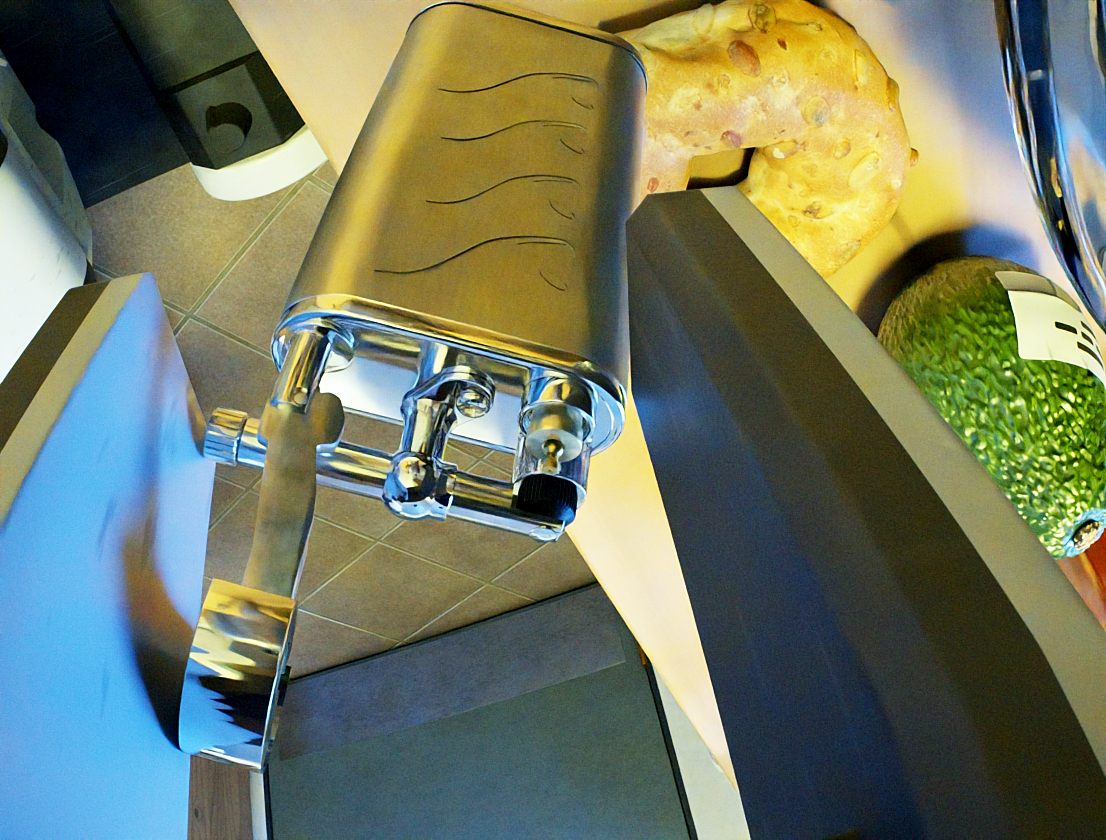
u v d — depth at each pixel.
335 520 1.791
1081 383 0.211
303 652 2.163
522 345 0.078
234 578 1.883
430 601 2.076
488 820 1.872
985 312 0.220
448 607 2.109
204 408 1.499
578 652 2.036
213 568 1.844
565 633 2.074
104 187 0.964
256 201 1.221
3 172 0.475
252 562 0.065
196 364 1.423
